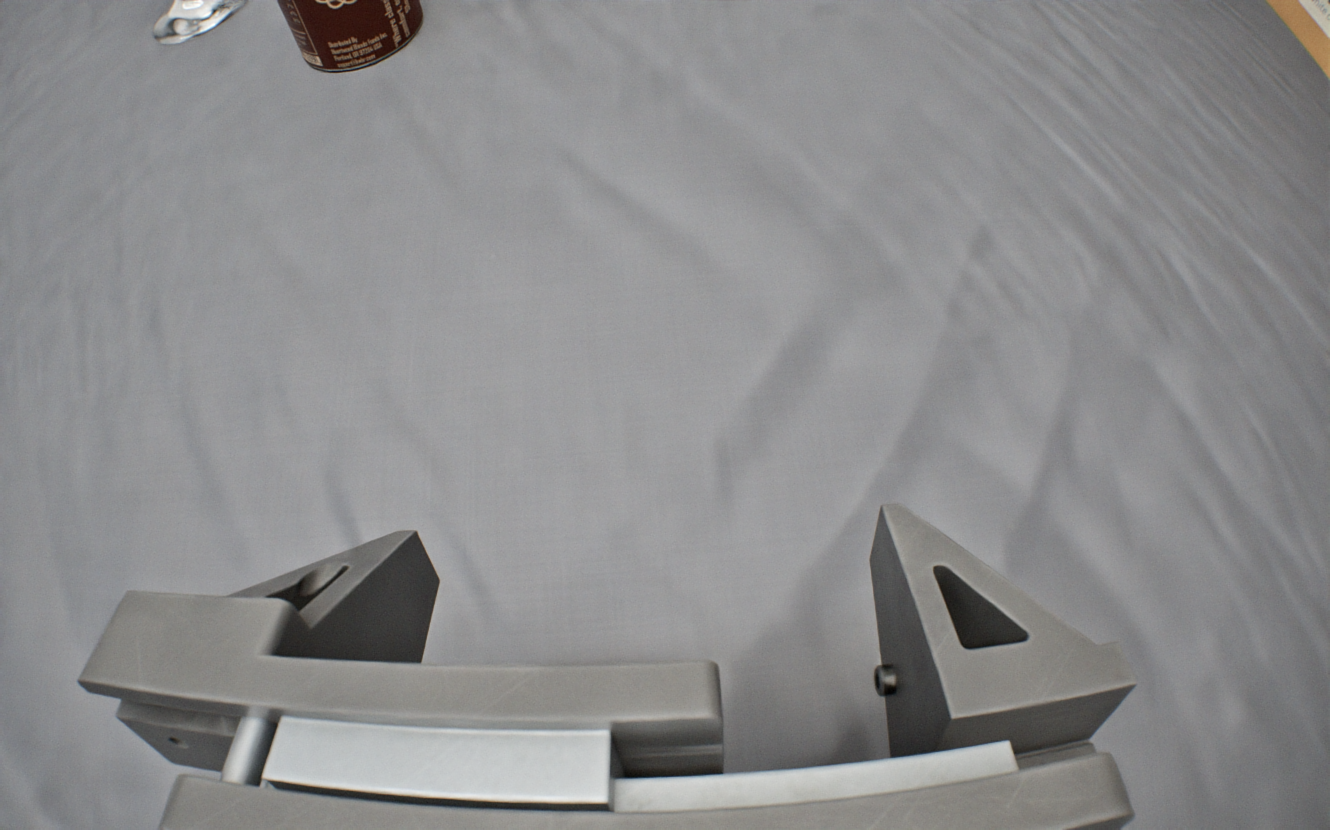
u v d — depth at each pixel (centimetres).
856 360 25.2
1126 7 36.8
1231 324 26.2
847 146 29.7
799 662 20.9
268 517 22.6
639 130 30.0
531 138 29.8
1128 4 37.0
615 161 29.2
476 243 27.4
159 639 7.4
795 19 33.8
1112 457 23.6
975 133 30.4
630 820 5.7
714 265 26.9
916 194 28.6
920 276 26.8
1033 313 26.2
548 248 27.2
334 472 23.4
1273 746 18.7
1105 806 5.2
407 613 11.7
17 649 20.0
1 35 39.1
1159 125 31.6
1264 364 25.4
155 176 29.8
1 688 19.3
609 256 27.1
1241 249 28.2
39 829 17.2
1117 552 22.1
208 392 24.7
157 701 7.0
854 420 24.2
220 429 24.0
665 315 26.0
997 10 35.2
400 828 5.7
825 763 19.5
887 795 5.7
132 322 26.1
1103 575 21.8
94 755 18.7
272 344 25.5
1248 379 25.1
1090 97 32.2
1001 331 25.8
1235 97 33.6
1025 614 9.8
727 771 19.5
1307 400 24.7
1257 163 31.0
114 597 21.2
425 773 6.4
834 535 22.5
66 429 24.0
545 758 6.5
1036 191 29.0
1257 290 27.1
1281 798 17.8
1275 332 26.1
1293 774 18.1
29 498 22.6
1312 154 32.0
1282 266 27.9
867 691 20.4
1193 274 27.3
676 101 30.8
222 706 6.8
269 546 22.2
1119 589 21.5
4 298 27.0
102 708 19.4
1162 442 23.8
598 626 21.3
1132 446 23.8
